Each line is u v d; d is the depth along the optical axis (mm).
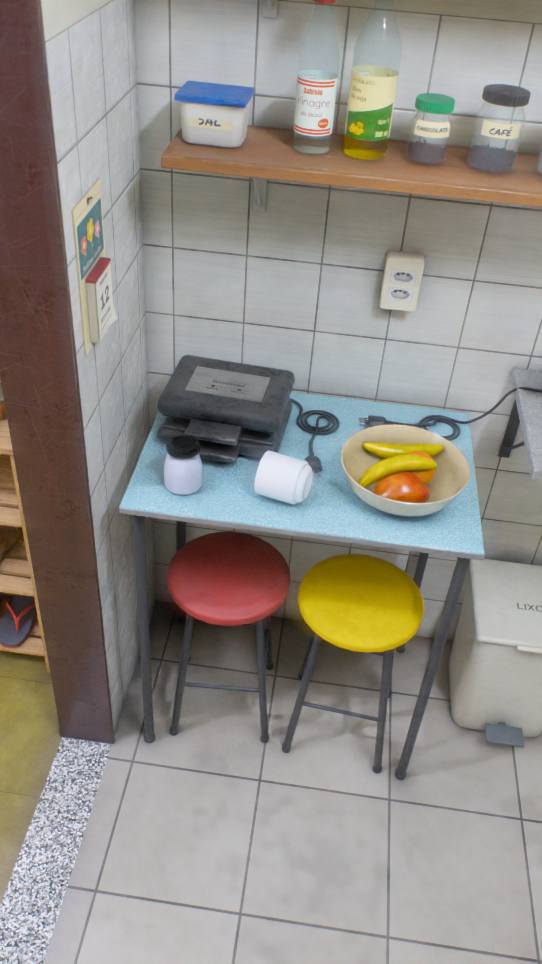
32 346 1284
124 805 1837
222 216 1596
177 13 1387
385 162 1363
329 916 1678
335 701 2086
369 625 1689
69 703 1871
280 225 1593
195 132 1358
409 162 1371
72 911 1656
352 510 1501
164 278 1694
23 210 1146
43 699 2040
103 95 1283
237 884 1717
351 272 1635
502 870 1774
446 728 2044
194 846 1774
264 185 1544
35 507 1500
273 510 1488
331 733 2013
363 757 1967
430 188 1302
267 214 1583
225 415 1536
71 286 1245
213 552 1827
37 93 1046
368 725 2037
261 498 1512
